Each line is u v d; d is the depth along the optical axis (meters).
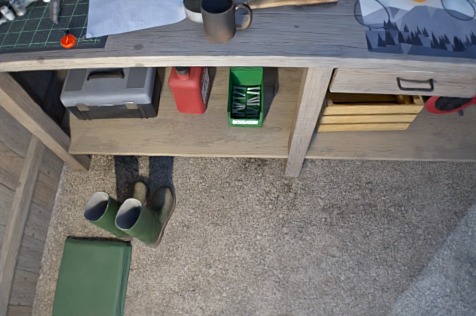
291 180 1.630
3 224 1.232
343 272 1.445
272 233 1.528
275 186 1.620
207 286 1.442
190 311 1.401
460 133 1.457
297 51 0.834
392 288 1.407
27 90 1.369
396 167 1.638
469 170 1.616
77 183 1.660
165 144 1.482
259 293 1.423
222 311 1.398
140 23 0.894
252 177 1.643
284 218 1.555
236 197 1.605
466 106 1.410
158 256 1.502
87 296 1.406
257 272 1.460
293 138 1.285
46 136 1.341
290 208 1.573
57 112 1.612
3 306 1.161
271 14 0.890
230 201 1.597
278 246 1.503
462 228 1.498
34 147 1.389
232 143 1.473
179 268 1.477
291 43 0.845
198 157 1.697
